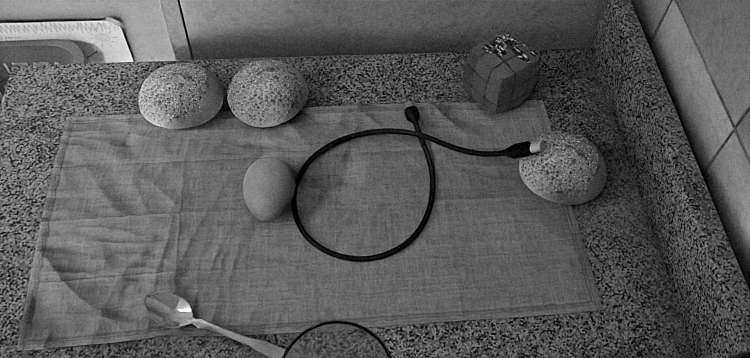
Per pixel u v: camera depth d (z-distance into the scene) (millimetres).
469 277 594
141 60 1735
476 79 676
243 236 608
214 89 668
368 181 645
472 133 680
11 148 652
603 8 740
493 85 661
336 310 573
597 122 695
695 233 553
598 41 726
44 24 1598
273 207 590
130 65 714
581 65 737
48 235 602
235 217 617
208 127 672
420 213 628
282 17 716
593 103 708
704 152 596
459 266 599
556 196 622
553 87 718
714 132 579
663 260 607
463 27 746
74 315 563
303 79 685
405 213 627
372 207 629
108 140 660
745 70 534
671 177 587
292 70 680
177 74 661
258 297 577
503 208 634
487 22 743
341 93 704
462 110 696
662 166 602
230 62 721
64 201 621
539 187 625
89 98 688
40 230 604
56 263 588
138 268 587
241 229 611
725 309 516
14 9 1580
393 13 723
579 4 733
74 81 700
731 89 553
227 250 600
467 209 632
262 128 674
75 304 568
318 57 730
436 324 571
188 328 559
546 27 756
